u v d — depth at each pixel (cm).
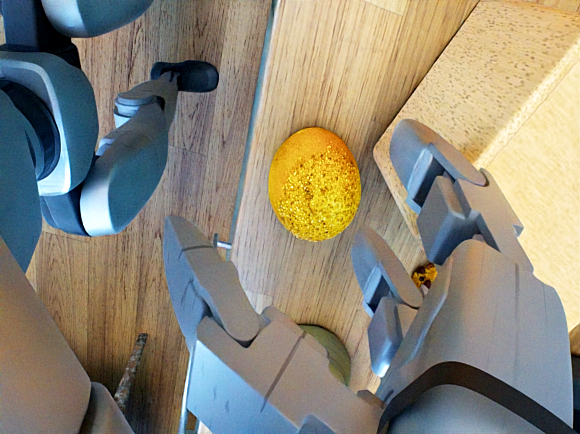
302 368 10.7
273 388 10.0
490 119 20.2
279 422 9.7
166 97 88.7
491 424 8.3
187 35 112.2
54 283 145.0
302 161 27.9
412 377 9.9
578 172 20.1
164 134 73.4
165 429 179.5
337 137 28.9
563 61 17.8
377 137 30.4
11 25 43.8
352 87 28.7
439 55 28.0
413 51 27.9
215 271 12.2
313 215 28.8
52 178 46.3
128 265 142.9
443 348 9.4
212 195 132.8
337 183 28.0
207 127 123.2
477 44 24.2
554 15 19.5
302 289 36.0
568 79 18.1
